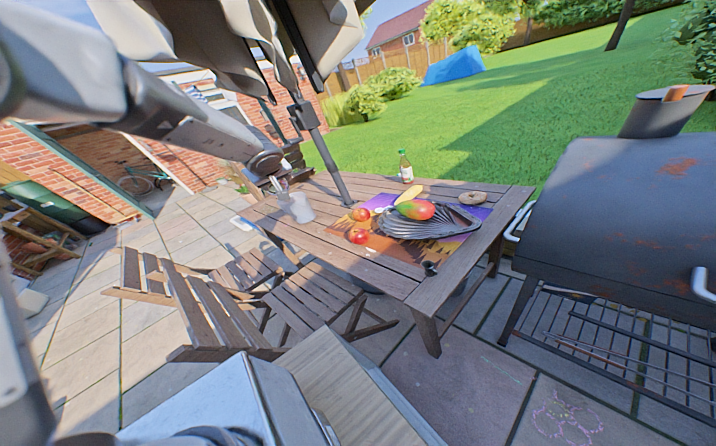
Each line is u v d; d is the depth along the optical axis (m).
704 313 0.319
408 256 0.628
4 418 0.105
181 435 0.251
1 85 0.097
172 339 1.382
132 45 0.522
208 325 0.516
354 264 0.654
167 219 3.500
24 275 2.656
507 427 0.725
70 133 4.922
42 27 0.117
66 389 1.256
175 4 0.456
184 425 0.283
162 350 1.328
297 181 1.503
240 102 4.465
